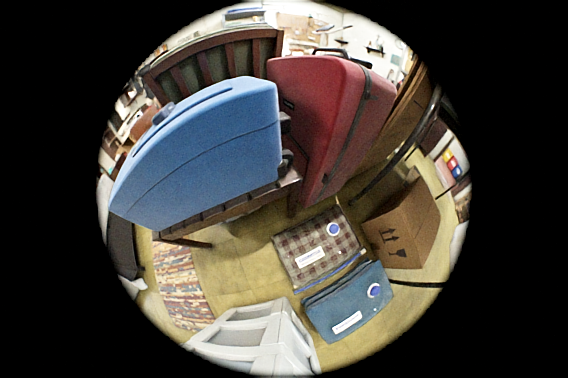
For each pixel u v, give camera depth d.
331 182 0.408
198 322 0.233
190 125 0.091
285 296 0.398
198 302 0.325
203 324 0.234
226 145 0.140
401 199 0.339
